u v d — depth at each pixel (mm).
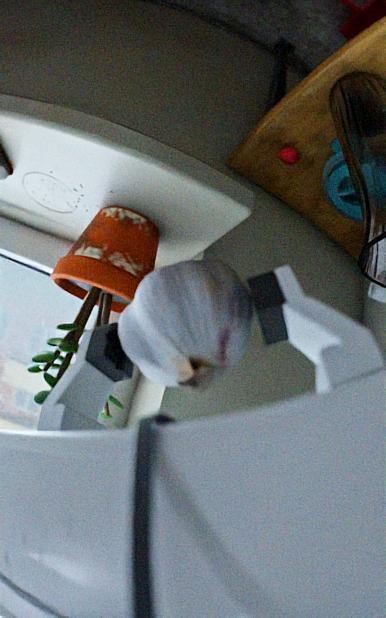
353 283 421
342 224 354
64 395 74
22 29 173
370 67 114
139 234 223
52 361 185
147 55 295
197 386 67
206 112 325
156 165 164
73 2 225
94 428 77
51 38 209
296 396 319
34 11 175
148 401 276
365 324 415
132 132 156
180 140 294
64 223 280
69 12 222
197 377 70
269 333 75
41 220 282
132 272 211
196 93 325
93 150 153
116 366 87
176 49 331
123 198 210
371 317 407
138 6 317
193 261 83
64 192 213
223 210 197
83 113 139
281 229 348
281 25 409
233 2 353
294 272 346
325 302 371
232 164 310
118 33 275
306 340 66
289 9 332
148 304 73
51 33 208
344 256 419
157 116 284
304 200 336
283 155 246
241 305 82
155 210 219
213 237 242
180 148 292
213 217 210
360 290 431
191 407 253
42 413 70
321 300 366
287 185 319
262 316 69
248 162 299
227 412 270
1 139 136
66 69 225
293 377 320
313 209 347
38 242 311
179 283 74
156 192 193
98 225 212
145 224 230
